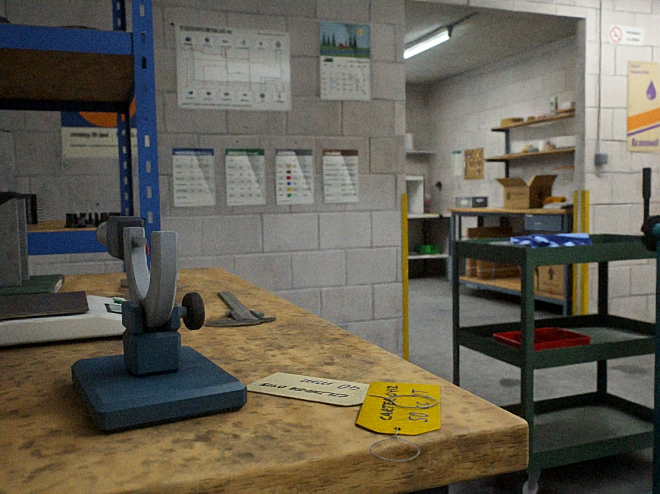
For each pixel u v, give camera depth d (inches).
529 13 156.37
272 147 134.85
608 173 166.90
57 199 120.91
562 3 158.35
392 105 144.17
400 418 14.81
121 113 80.45
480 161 292.10
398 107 144.50
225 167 131.64
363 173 142.70
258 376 18.73
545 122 250.64
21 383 18.48
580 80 164.10
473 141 297.99
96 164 122.92
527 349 81.22
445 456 13.88
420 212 319.81
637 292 172.55
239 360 20.64
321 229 139.81
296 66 135.60
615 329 103.20
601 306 107.56
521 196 225.21
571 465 95.72
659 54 170.21
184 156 128.41
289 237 137.36
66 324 23.26
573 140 236.61
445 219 313.23
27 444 13.78
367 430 14.21
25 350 22.64
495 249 86.71
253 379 18.42
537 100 254.54
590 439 92.04
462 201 260.32
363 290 144.20
